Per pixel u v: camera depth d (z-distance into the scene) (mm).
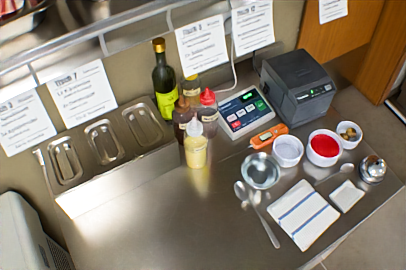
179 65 976
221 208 849
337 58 1925
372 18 1814
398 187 860
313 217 818
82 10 426
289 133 984
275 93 987
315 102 922
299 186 866
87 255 778
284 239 793
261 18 538
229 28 921
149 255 779
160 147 820
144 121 896
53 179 769
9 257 772
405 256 1570
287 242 788
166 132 845
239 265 760
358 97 2259
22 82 395
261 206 849
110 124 869
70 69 416
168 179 904
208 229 816
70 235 809
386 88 2059
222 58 539
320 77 932
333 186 874
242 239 798
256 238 798
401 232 1656
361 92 2279
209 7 472
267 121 1013
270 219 827
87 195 798
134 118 903
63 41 383
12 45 390
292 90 904
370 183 864
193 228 819
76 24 407
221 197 868
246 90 1024
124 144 826
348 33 1791
